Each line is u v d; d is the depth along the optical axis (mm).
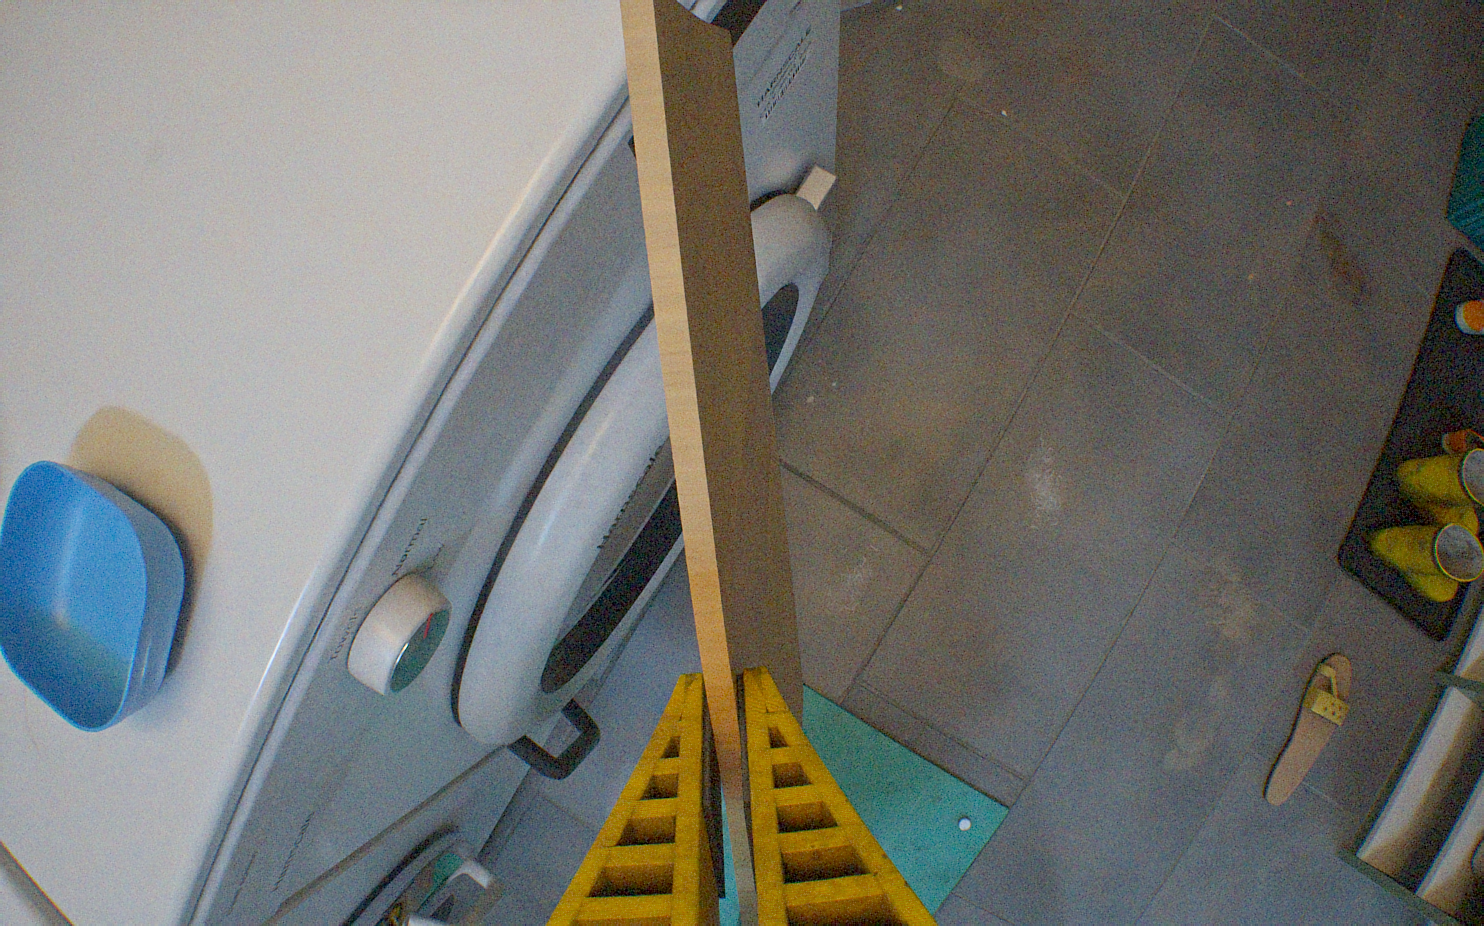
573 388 520
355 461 333
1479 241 1217
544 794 1297
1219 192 1288
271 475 336
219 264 345
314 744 400
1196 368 1271
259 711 332
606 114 346
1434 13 1277
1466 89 1262
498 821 1297
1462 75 1265
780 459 1309
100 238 353
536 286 376
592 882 100
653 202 111
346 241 341
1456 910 920
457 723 693
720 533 139
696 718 135
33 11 373
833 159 851
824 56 606
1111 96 1311
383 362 335
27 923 332
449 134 341
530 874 1287
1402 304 1249
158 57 358
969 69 1332
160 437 342
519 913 1283
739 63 443
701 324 137
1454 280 1237
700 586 127
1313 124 1283
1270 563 1240
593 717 1299
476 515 461
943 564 1279
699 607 128
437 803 781
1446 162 1258
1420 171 1261
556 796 1294
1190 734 1230
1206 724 1229
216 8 357
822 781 116
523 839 1292
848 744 1257
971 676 1264
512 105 339
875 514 1292
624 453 553
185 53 357
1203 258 1282
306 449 335
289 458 336
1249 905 1195
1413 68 1274
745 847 151
